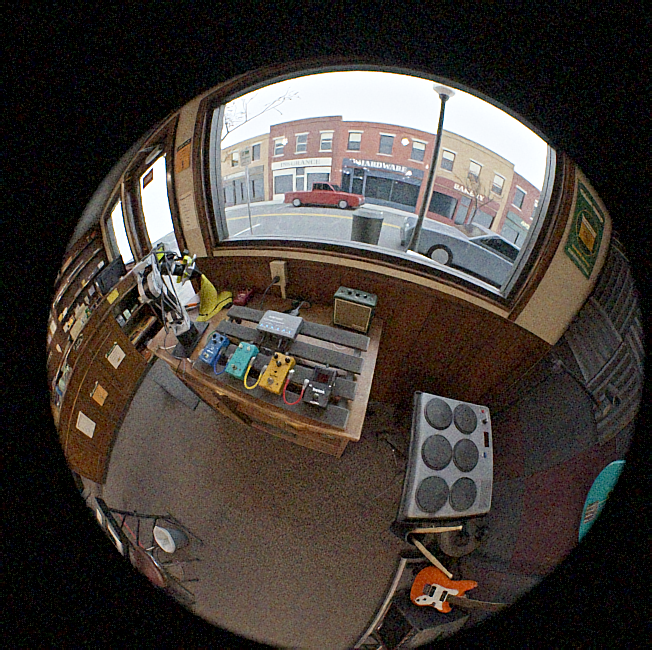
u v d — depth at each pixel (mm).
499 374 867
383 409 1399
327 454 1150
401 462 1143
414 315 768
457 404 586
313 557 672
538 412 599
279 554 649
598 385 209
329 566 634
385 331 884
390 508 931
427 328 800
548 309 472
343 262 666
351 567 636
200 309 758
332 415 498
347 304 669
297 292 832
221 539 611
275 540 716
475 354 822
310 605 360
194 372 558
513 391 865
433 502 373
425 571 461
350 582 547
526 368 758
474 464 439
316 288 792
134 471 627
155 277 323
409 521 381
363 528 838
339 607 366
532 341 624
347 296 658
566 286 347
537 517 263
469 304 637
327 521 857
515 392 843
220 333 636
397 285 682
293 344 607
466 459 451
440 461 452
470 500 363
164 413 1084
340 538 784
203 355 524
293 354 591
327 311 826
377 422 1328
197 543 507
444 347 853
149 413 1031
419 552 694
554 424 454
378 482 1049
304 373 557
